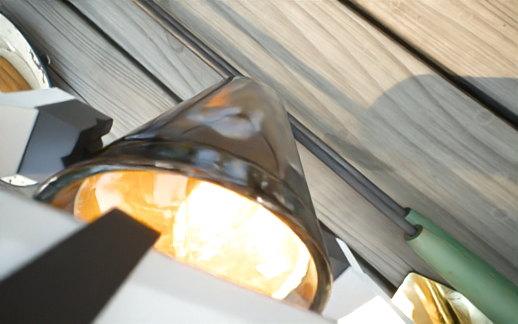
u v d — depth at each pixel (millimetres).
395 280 225
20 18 307
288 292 78
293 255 69
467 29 167
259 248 69
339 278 75
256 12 210
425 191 199
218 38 227
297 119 220
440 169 192
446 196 195
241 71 227
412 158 196
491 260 195
